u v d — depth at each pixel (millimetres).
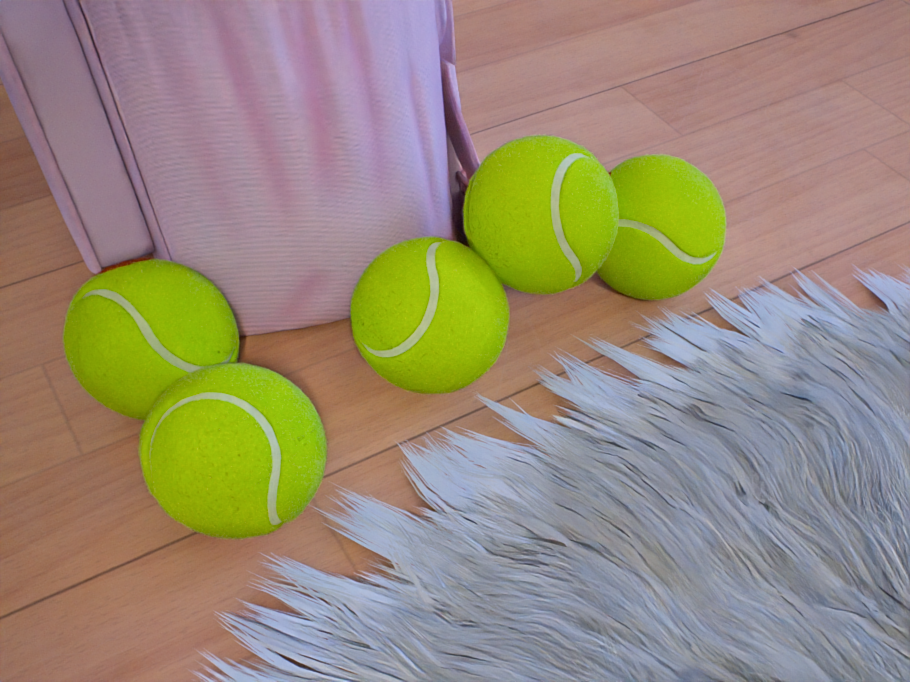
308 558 401
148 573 395
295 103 383
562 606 356
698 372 454
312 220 423
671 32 674
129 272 407
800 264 522
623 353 470
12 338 477
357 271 456
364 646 365
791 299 497
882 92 630
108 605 386
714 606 358
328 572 397
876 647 335
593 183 423
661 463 405
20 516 411
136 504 416
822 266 521
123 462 430
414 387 434
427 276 413
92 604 386
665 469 398
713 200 467
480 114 607
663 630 344
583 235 423
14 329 481
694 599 362
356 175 415
